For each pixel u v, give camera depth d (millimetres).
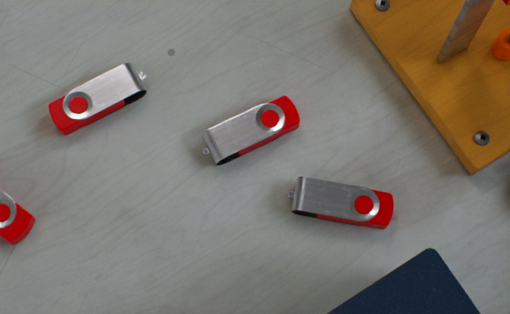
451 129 448
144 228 441
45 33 476
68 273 433
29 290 430
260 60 473
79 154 454
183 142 457
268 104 453
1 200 435
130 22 479
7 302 428
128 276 433
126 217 443
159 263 436
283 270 435
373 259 438
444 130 452
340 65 472
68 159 453
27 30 477
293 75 470
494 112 452
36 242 438
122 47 474
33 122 459
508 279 435
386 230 443
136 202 446
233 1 484
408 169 454
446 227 444
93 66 470
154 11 481
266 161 454
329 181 440
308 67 472
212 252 438
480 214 446
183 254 437
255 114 451
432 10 470
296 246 439
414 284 368
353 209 436
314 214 444
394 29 466
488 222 445
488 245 441
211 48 475
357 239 441
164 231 441
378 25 467
